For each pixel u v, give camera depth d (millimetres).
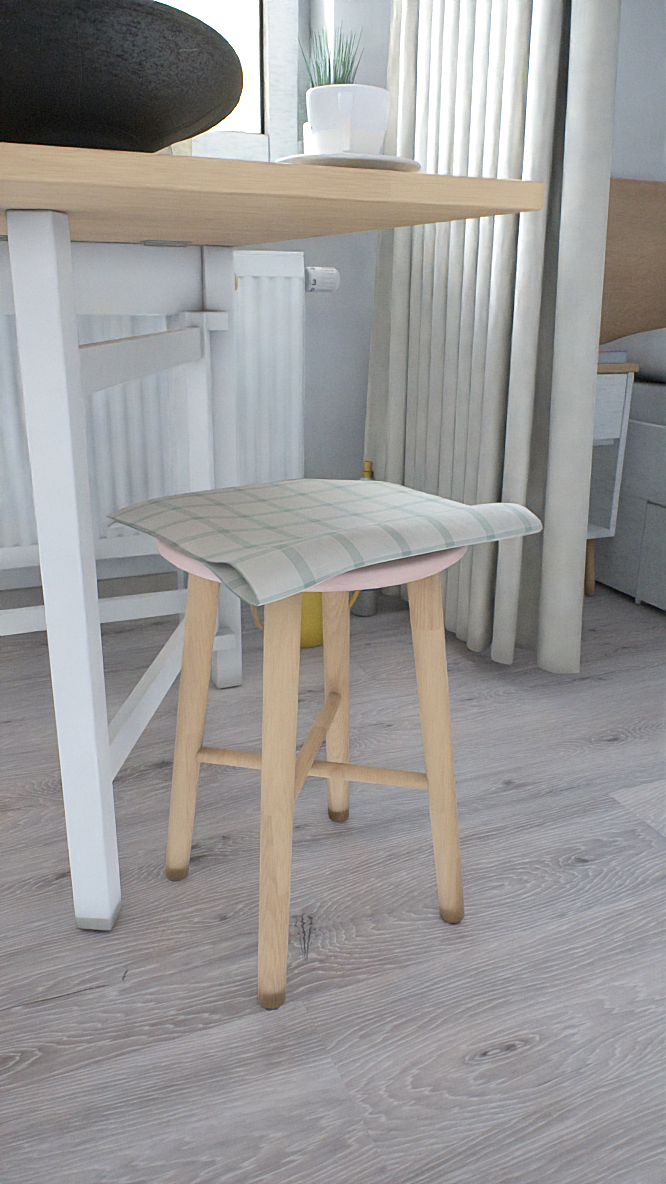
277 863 821
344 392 2026
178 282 1312
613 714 1472
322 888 1033
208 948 937
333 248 1913
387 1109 755
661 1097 770
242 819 1166
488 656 1700
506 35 1340
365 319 1992
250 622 1857
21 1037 822
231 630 1483
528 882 1049
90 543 840
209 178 560
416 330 1696
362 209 675
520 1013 858
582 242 1307
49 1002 863
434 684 886
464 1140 728
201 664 939
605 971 913
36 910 990
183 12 565
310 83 1908
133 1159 709
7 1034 825
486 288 1458
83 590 827
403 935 960
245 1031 832
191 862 1077
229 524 821
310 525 834
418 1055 809
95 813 905
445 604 1727
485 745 1365
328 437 2044
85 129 612
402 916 989
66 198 625
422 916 989
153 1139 725
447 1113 752
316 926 971
